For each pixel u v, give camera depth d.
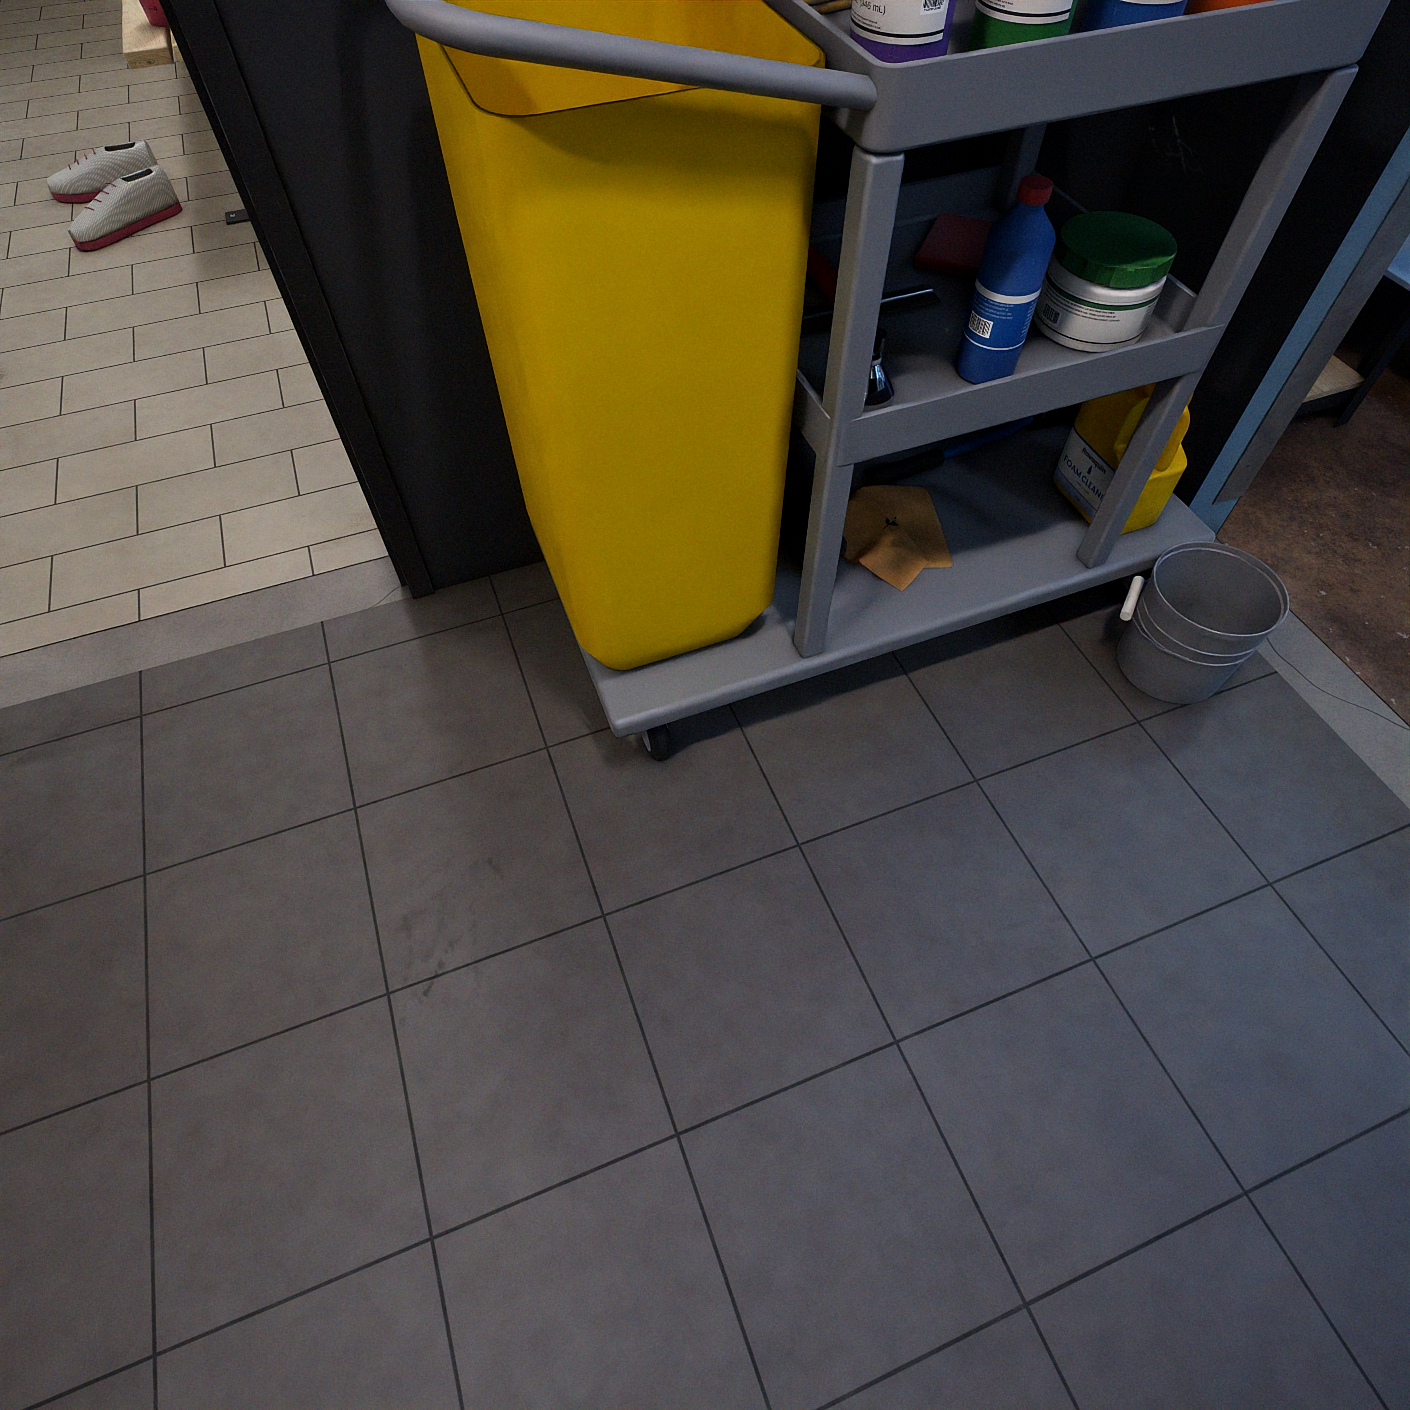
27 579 1.617
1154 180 1.418
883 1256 1.002
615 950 1.209
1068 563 1.406
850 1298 0.979
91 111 2.785
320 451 1.822
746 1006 1.164
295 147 1.008
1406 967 1.190
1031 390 1.028
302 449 1.826
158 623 1.557
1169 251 1.051
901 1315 0.970
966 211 1.332
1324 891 1.253
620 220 0.748
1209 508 1.582
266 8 0.907
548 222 0.728
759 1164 1.056
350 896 1.257
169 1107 1.096
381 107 1.008
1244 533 1.671
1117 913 1.236
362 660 1.504
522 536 1.574
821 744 1.401
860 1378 0.938
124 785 1.364
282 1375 0.942
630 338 0.837
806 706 1.444
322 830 1.317
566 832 1.313
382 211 1.091
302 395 1.932
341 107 0.995
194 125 2.722
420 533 1.487
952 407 1.002
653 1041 1.139
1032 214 0.934
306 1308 0.976
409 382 1.275
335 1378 0.941
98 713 1.443
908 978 1.185
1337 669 1.485
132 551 1.657
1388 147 1.089
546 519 1.107
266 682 1.478
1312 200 1.195
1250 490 1.740
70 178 2.399
